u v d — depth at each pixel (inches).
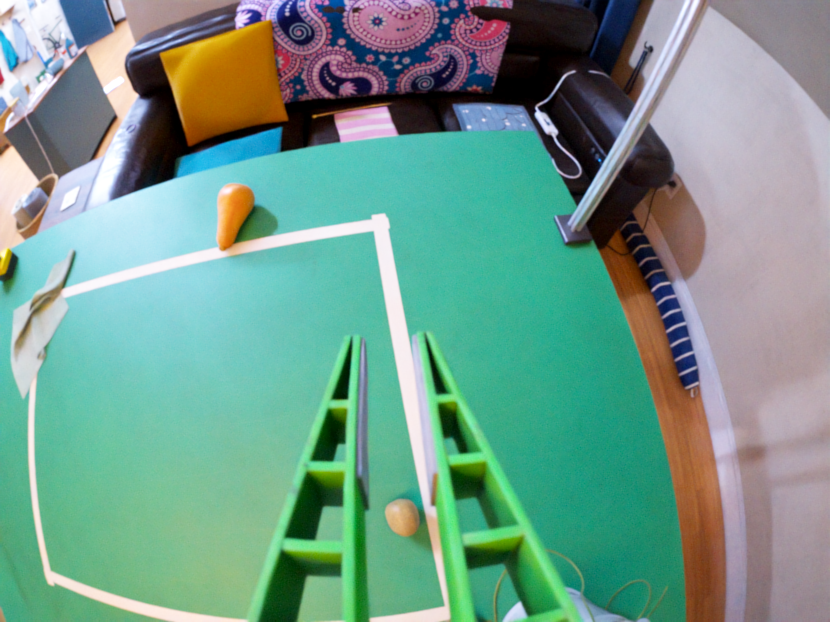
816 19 8.77
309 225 23.92
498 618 14.31
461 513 17.04
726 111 35.81
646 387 20.36
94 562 12.52
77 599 10.47
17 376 16.80
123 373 18.59
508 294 22.56
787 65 20.09
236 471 17.09
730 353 44.84
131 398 17.99
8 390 16.11
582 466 18.24
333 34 40.14
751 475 37.26
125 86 87.08
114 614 11.01
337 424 2.94
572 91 47.21
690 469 45.92
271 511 16.37
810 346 27.86
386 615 14.28
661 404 50.90
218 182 25.43
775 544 27.16
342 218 24.28
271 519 16.18
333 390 2.99
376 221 24.29
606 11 45.94
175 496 15.92
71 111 54.03
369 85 49.52
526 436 18.94
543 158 28.26
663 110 49.84
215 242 23.05
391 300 21.92
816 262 25.94
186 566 14.11
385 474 17.76
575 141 50.33
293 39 39.32
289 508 2.00
